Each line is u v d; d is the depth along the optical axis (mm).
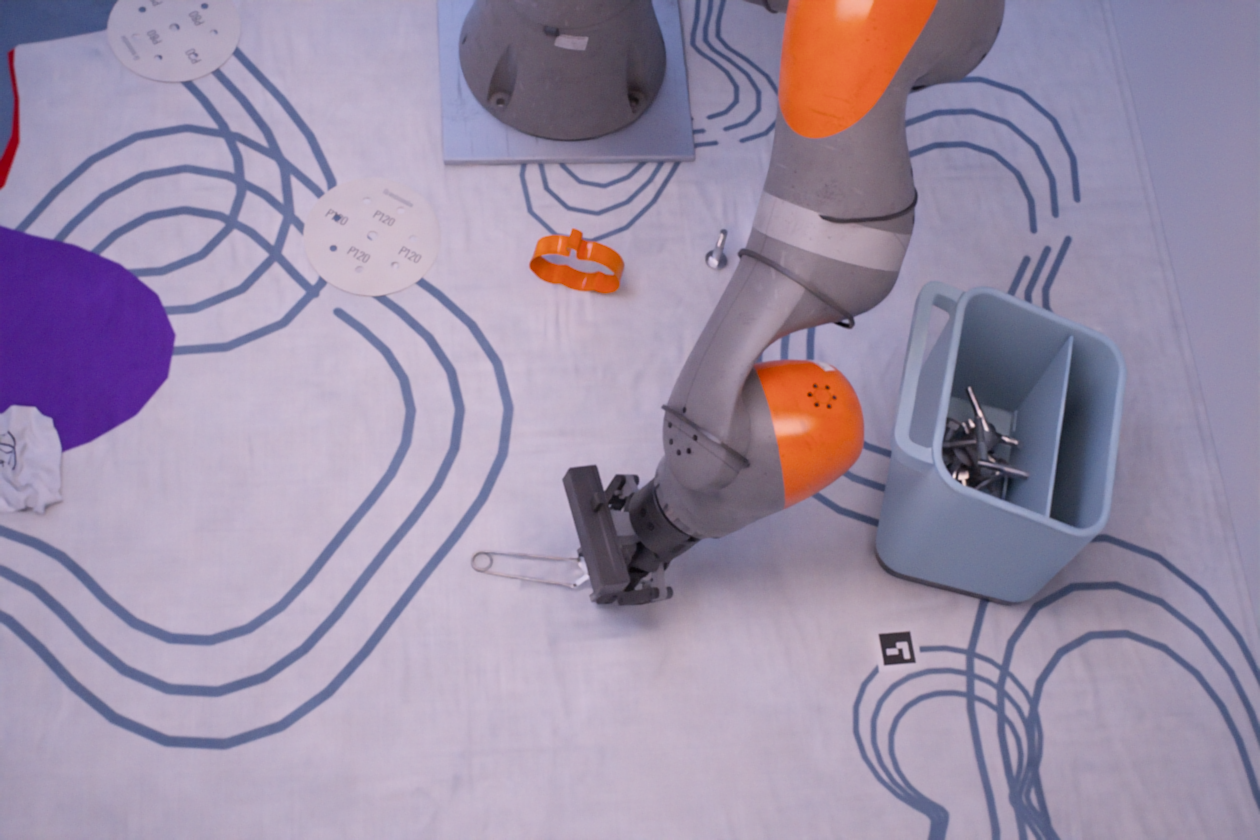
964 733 1759
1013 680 1788
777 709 1749
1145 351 1967
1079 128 2086
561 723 1720
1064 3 2163
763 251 1496
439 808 1673
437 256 1922
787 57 1440
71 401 1806
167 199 1916
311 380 1844
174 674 1699
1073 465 1776
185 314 1861
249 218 1917
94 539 1747
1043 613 1822
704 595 1791
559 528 1805
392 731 1699
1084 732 1773
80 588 1725
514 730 1712
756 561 1812
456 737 1703
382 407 1840
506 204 1959
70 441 1788
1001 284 1984
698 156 2012
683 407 1514
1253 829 1749
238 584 1744
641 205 1977
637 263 1945
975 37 1461
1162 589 1848
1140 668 1808
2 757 1650
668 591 1686
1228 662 1821
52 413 1798
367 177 1954
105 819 1636
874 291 1490
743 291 1498
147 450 1792
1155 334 1978
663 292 1933
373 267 1906
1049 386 1742
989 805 1731
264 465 1799
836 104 1420
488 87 1970
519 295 1913
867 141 1432
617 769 1707
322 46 2020
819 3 1399
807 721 1747
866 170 1444
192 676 1701
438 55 2032
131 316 1853
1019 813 1731
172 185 1924
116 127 1947
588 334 1902
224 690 1698
